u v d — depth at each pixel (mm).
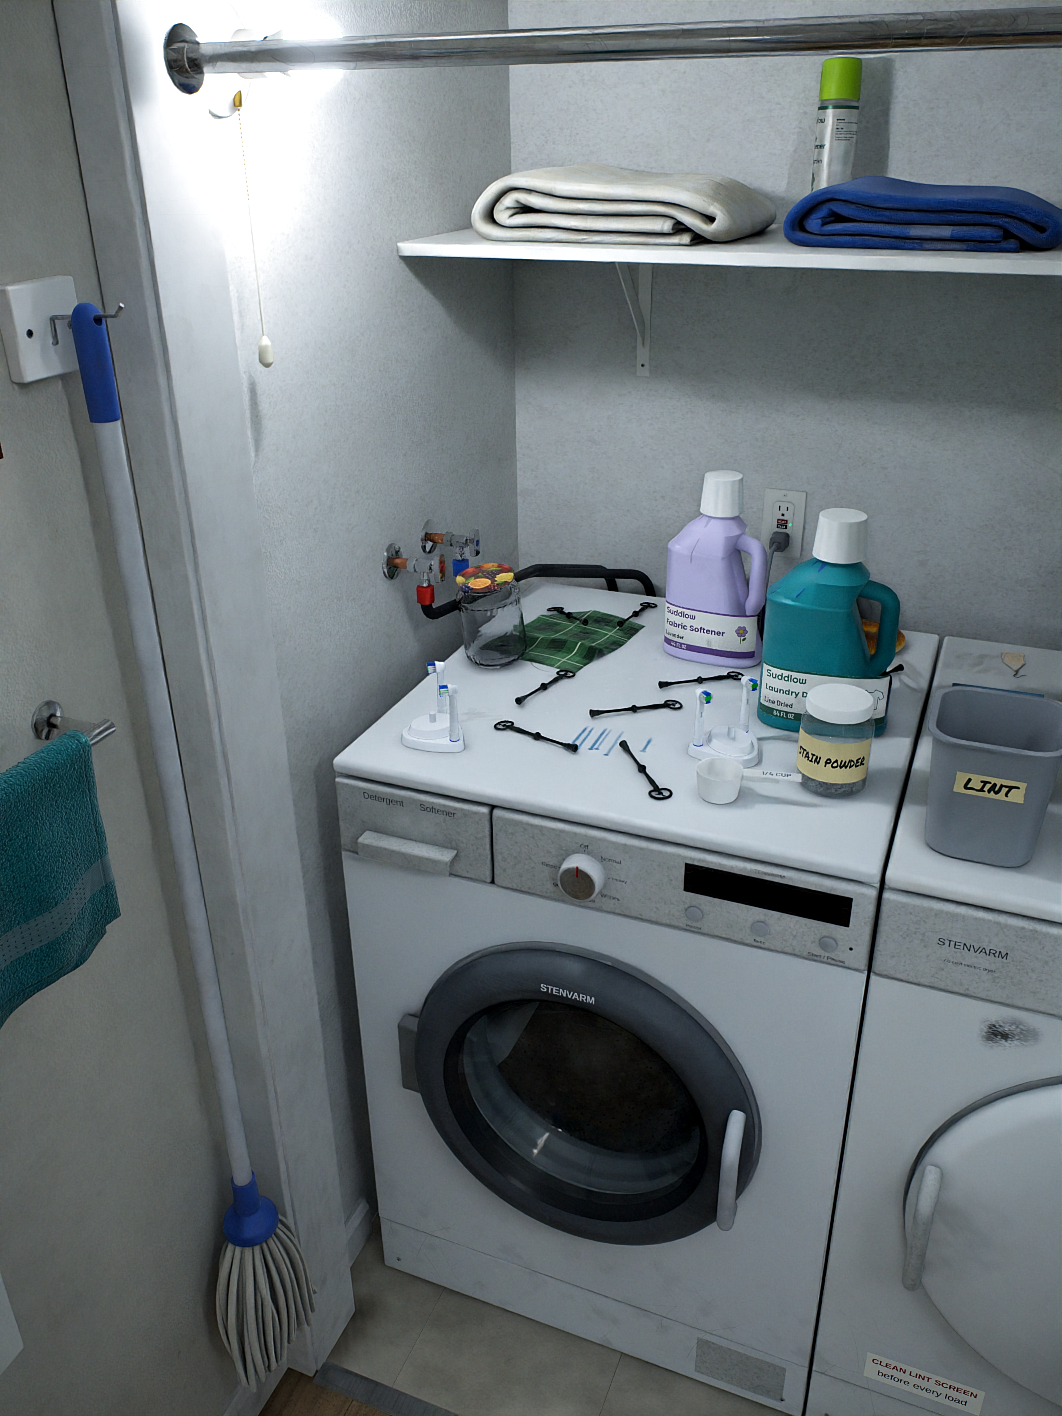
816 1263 1553
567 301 1934
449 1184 1778
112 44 993
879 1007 1342
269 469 1399
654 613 1922
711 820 1359
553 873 1435
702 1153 1504
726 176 1761
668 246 1490
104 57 995
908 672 1708
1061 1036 1267
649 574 2086
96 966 1253
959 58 1587
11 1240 1199
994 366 1731
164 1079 1401
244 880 1388
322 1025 1753
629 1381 1776
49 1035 1202
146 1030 1352
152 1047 1368
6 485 1035
